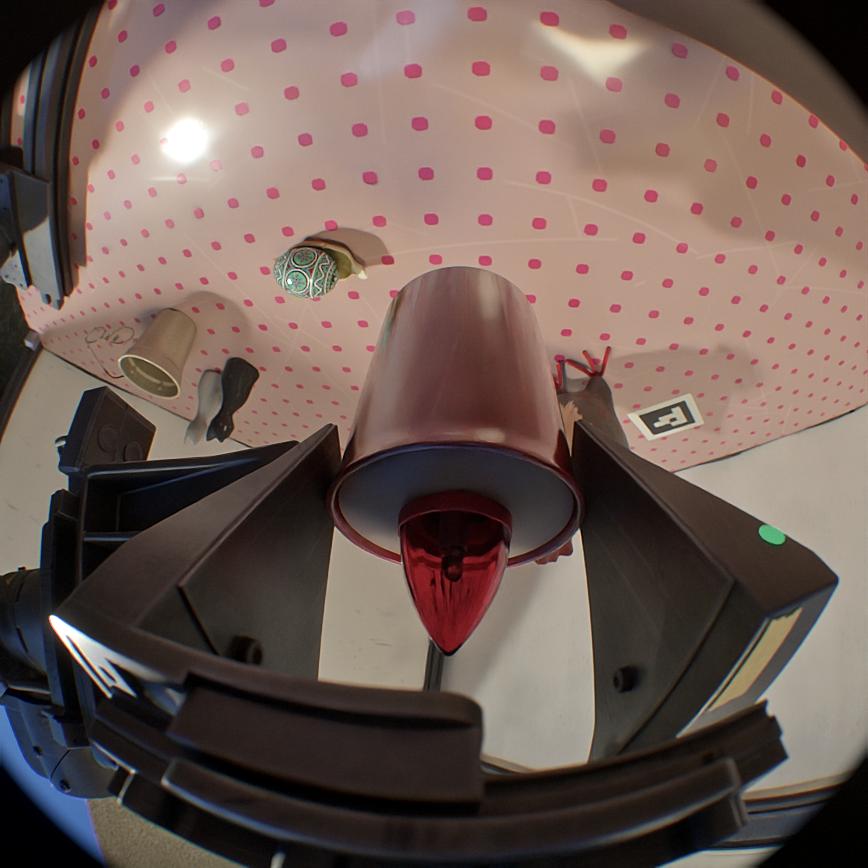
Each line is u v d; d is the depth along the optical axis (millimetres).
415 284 129
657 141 163
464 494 86
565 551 288
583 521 92
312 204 254
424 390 86
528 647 708
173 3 67
